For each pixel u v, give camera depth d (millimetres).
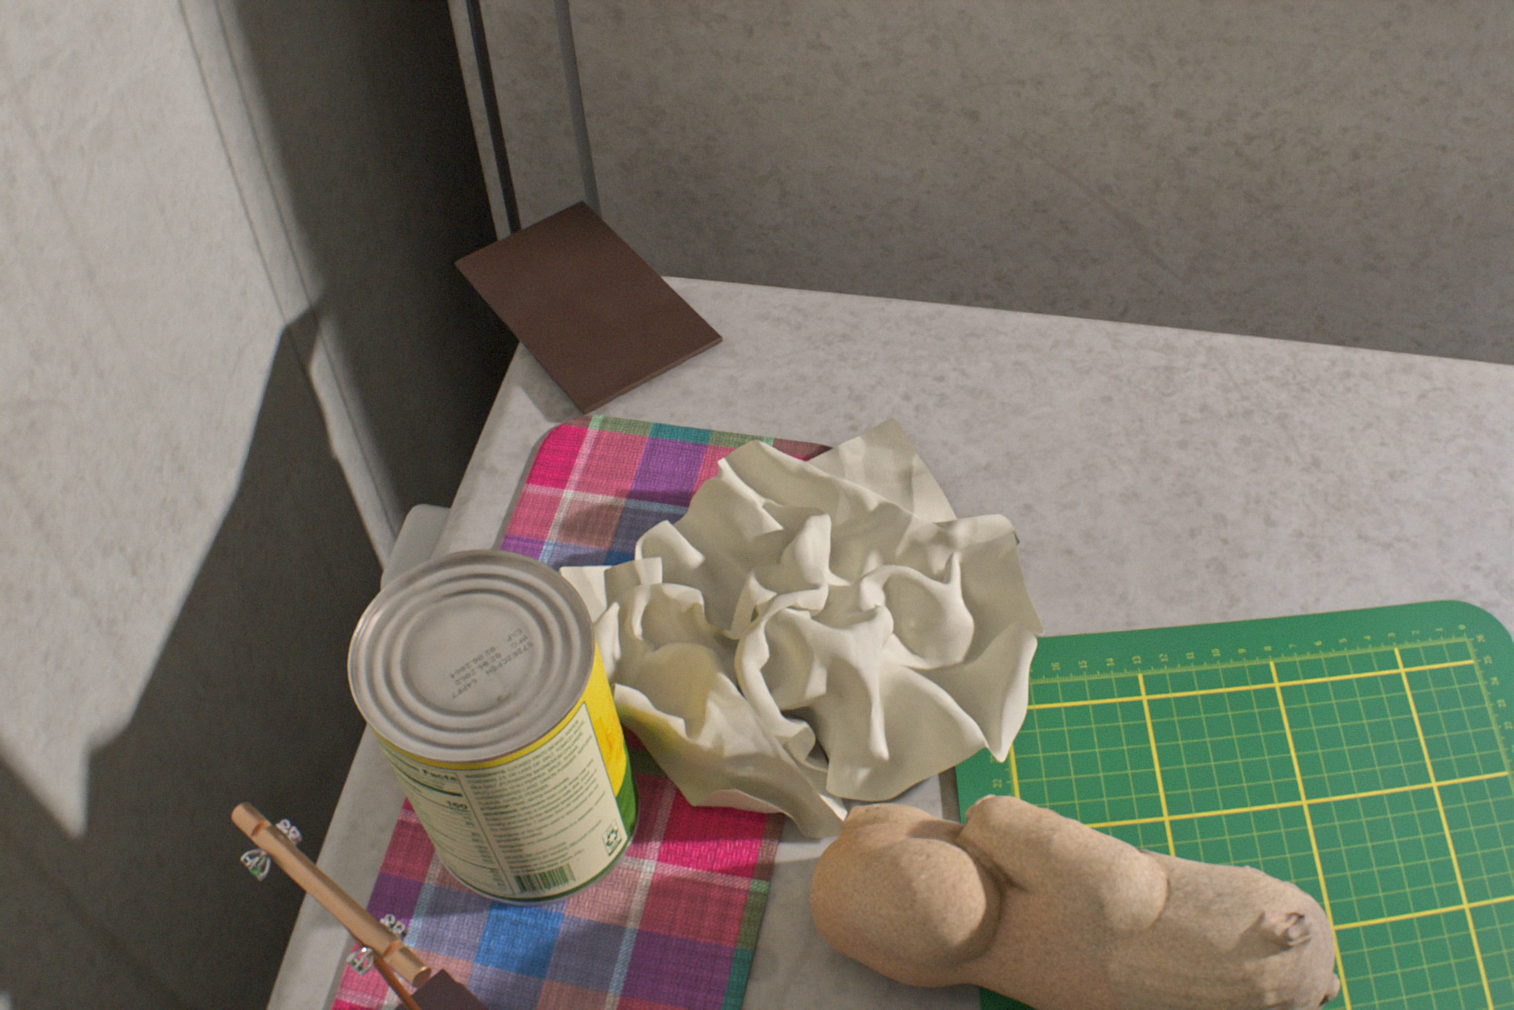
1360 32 666
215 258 670
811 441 642
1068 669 560
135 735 623
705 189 795
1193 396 657
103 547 593
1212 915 421
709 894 500
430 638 454
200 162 646
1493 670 553
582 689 439
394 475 905
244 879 730
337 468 824
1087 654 565
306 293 767
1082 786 526
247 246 699
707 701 507
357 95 798
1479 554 595
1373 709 544
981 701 543
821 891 461
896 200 781
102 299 579
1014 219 778
